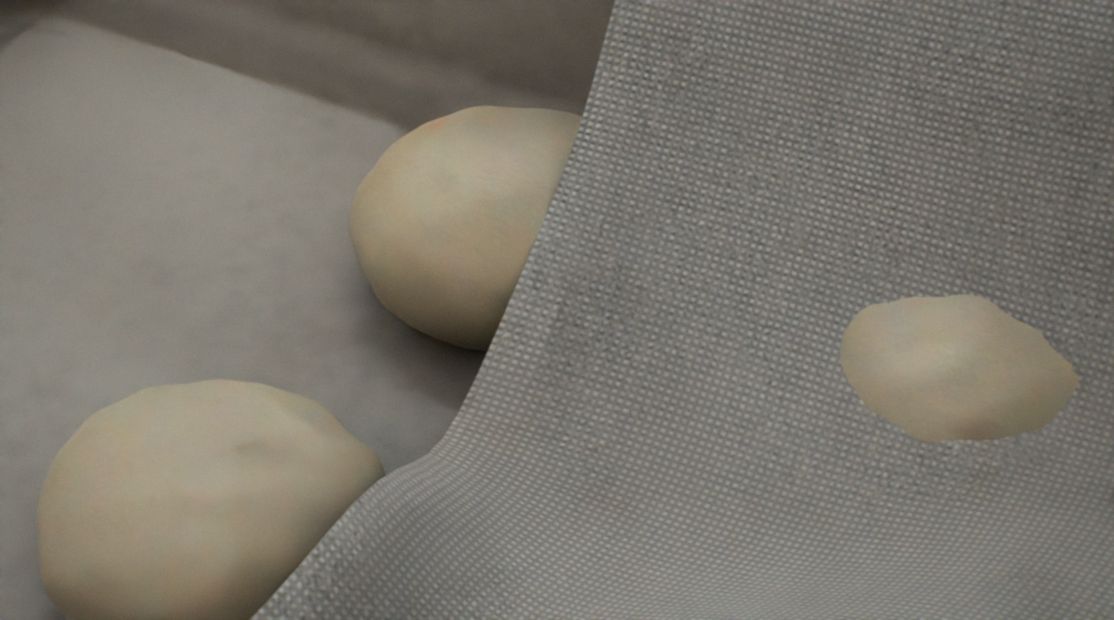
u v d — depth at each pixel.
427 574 0.425
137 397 0.440
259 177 0.535
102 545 0.417
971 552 0.426
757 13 0.482
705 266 0.473
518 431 0.463
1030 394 0.446
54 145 0.542
